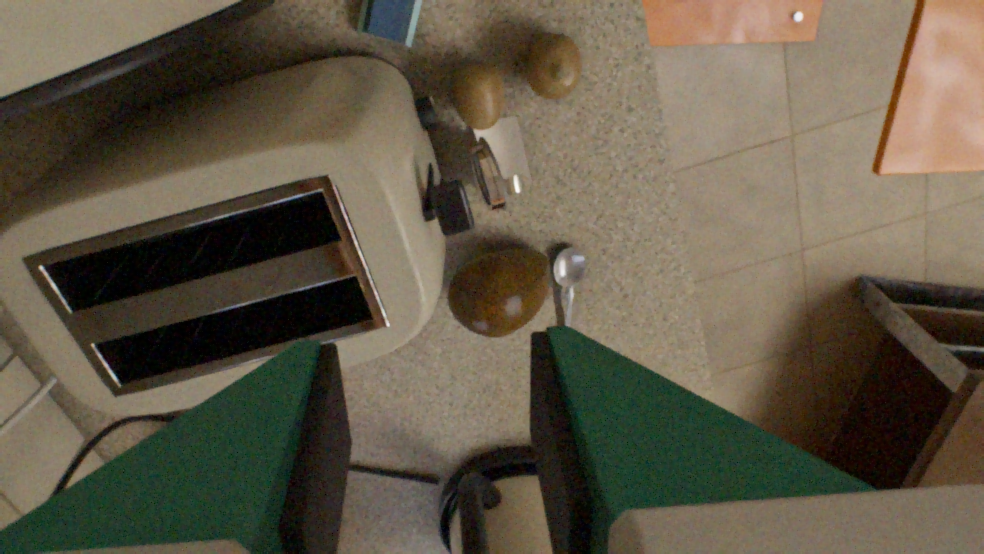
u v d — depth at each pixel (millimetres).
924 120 603
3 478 587
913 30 568
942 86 589
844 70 1502
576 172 602
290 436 68
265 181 387
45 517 58
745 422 68
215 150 386
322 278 419
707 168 1589
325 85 452
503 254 597
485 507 704
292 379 77
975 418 1434
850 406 1767
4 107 371
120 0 392
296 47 532
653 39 1425
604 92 569
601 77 563
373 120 412
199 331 481
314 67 502
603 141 590
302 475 67
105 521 57
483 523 624
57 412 669
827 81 1511
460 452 749
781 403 1958
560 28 542
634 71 563
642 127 587
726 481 60
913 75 583
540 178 602
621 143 592
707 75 1483
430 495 776
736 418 68
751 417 1975
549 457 76
